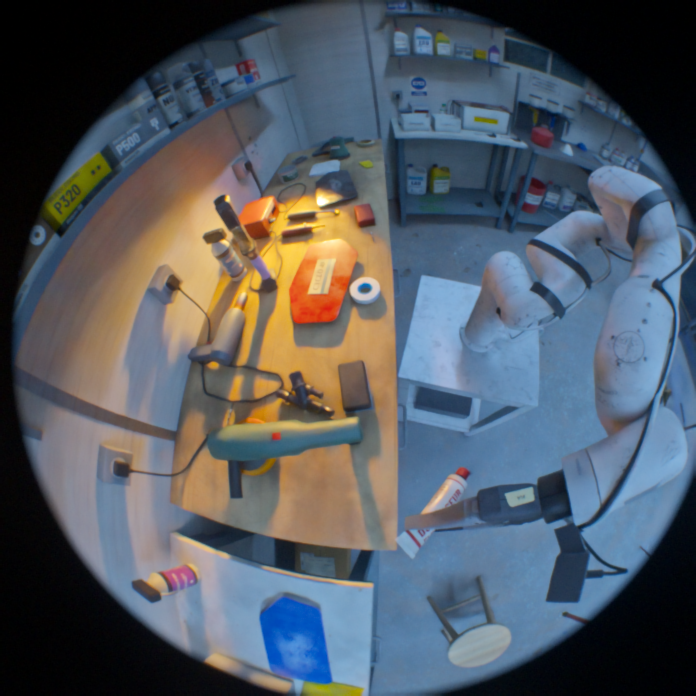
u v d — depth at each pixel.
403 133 1.305
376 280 0.732
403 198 1.840
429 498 1.207
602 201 0.243
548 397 1.335
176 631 0.274
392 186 2.213
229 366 0.663
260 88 0.527
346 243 0.789
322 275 0.735
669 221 0.125
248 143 0.897
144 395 0.501
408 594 0.959
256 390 0.628
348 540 0.449
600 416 0.193
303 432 0.449
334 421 0.461
